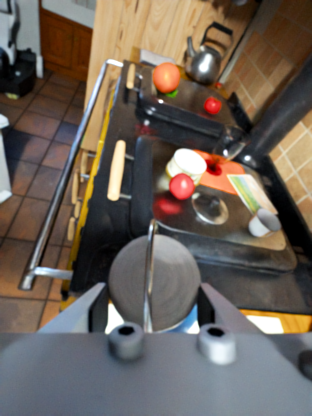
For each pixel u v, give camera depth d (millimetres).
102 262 413
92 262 407
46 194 1491
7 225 1277
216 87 1263
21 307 1064
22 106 1949
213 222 494
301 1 880
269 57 999
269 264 503
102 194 512
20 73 1952
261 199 632
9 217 1309
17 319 1031
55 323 80
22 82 1903
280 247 534
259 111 986
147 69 954
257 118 987
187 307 116
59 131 1918
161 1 1152
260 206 608
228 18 1209
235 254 481
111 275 127
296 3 905
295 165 741
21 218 1331
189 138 812
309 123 724
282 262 516
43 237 436
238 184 635
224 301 99
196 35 1267
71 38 2219
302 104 634
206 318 100
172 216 474
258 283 511
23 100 2004
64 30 2175
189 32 1256
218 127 851
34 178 1537
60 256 1274
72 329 75
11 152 1603
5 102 1905
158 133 759
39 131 1834
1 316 1017
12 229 1273
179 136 796
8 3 1769
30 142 1725
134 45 1302
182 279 123
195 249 453
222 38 1279
